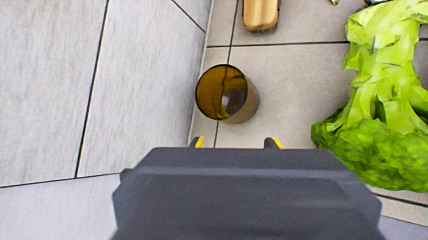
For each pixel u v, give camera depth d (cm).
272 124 34.4
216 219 6.9
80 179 23.9
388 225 92.7
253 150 11.2
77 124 22.1
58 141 20.7
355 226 6.5
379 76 19.8
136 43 27.3
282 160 10.1
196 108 40.8
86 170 23.6
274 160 10.1
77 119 22.0
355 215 7.0
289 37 34.6
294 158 10.2
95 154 24.3
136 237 6.3
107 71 24.3
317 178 9.0
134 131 28.8
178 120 37.1
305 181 8.9
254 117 35.8
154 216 7.1
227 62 39.1
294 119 33.0
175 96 35.5
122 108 26.7
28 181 18.9
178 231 6.3
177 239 6.0
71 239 23.9
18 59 17.3
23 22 17.3
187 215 7.1
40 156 19.5
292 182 8.8
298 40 34.0
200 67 40.9
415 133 16.7
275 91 34.7
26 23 17.4
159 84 31.9
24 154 18.4
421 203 26.0
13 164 17.9
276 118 34.2
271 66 35.4
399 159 16.7
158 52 30.9
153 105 31.3
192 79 39.2
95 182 25.6
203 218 7.0
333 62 31.5
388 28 18.1
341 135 19.5
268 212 7.2
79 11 20.8
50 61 19.2
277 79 34.8
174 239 6.1
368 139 18.4
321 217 6.9
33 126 18.7
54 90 19.8
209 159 10.3
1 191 18.0
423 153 15.9
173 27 33.0
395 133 18.7
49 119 19.8
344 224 6.6
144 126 30.3
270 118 34.6
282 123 33.7
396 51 18.6
